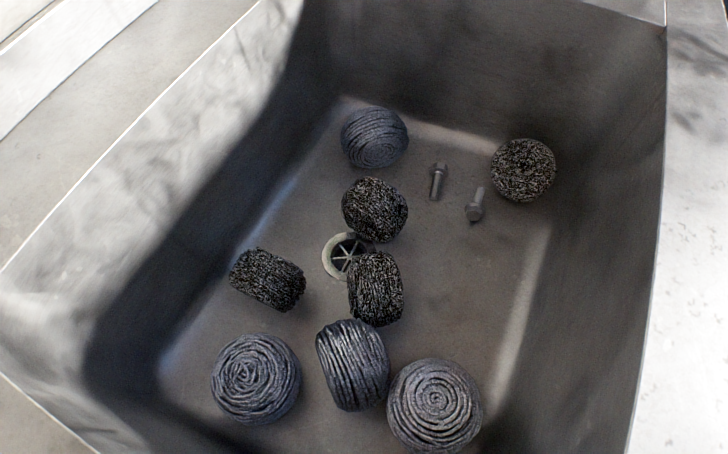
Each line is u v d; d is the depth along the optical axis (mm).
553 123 525
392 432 377
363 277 418
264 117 488
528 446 316
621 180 359
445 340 457
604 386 242
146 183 357
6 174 301
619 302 271
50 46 330
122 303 375
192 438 349
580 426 249
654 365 212
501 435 384
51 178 296
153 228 383
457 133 601
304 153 592
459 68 525
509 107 537
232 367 388
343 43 562
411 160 593
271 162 537
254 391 377
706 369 208
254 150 492
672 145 293
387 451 401
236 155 463
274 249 524
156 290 414
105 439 223
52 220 283
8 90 310
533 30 444
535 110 523
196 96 377
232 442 394
